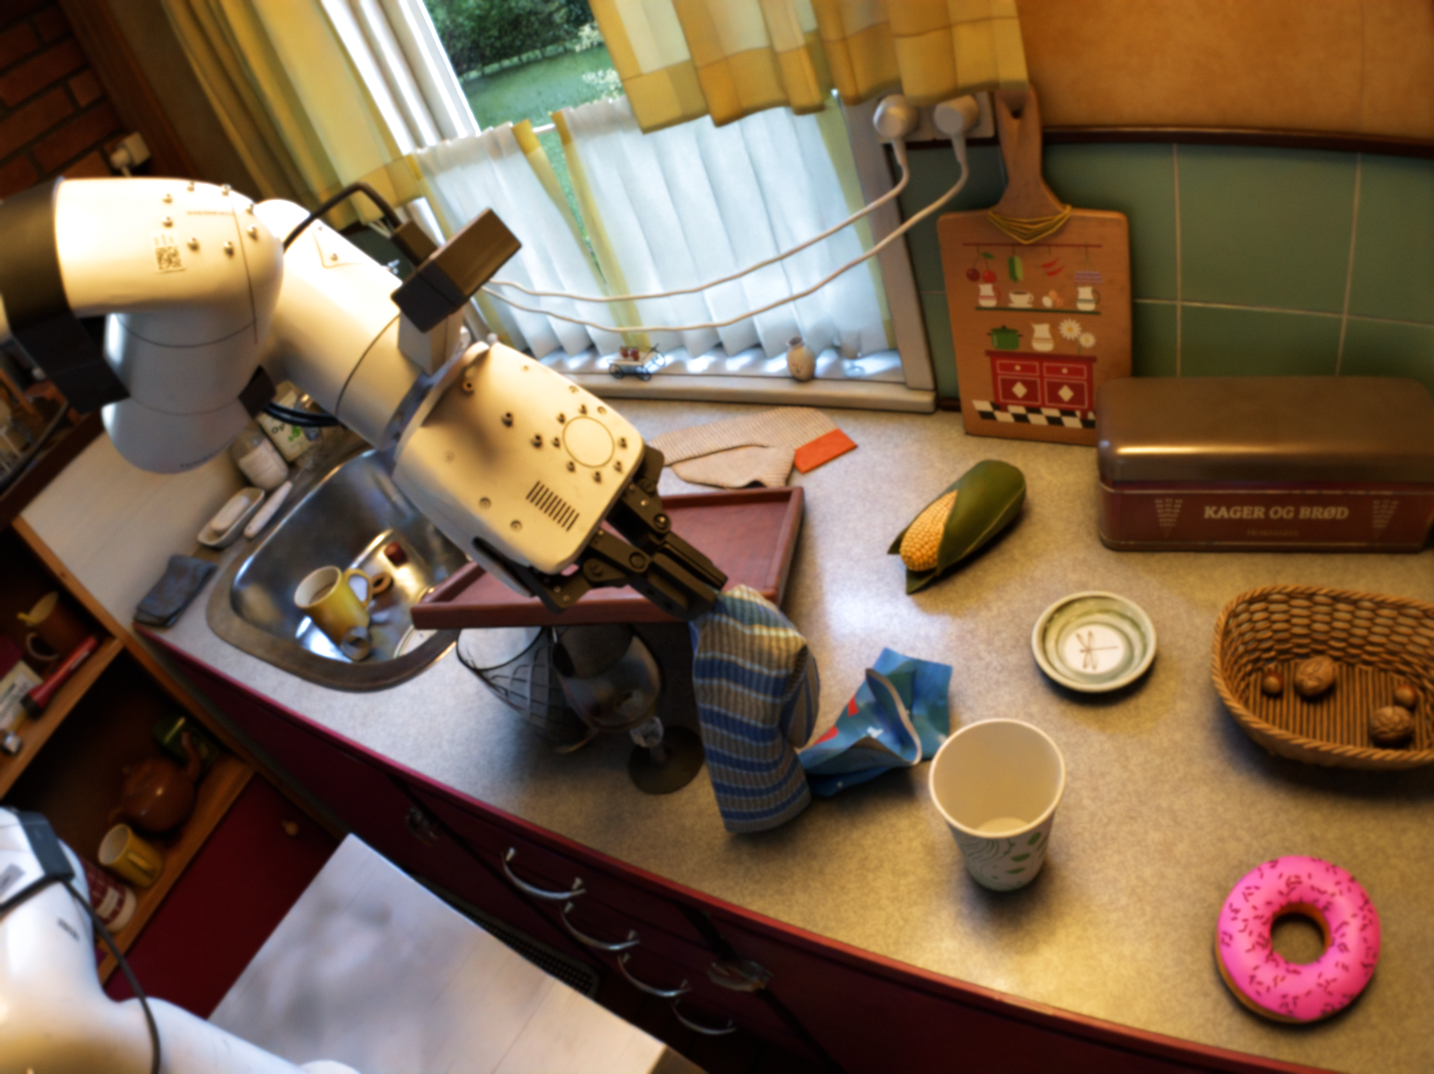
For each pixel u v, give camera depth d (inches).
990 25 21.06
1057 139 25.10
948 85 22.27
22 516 38.31
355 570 45.41
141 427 12.76
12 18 37.35
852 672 27.51
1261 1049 15.76
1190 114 22.73
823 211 32.91
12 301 8.96
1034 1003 18.50
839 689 27.18
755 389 39.45
